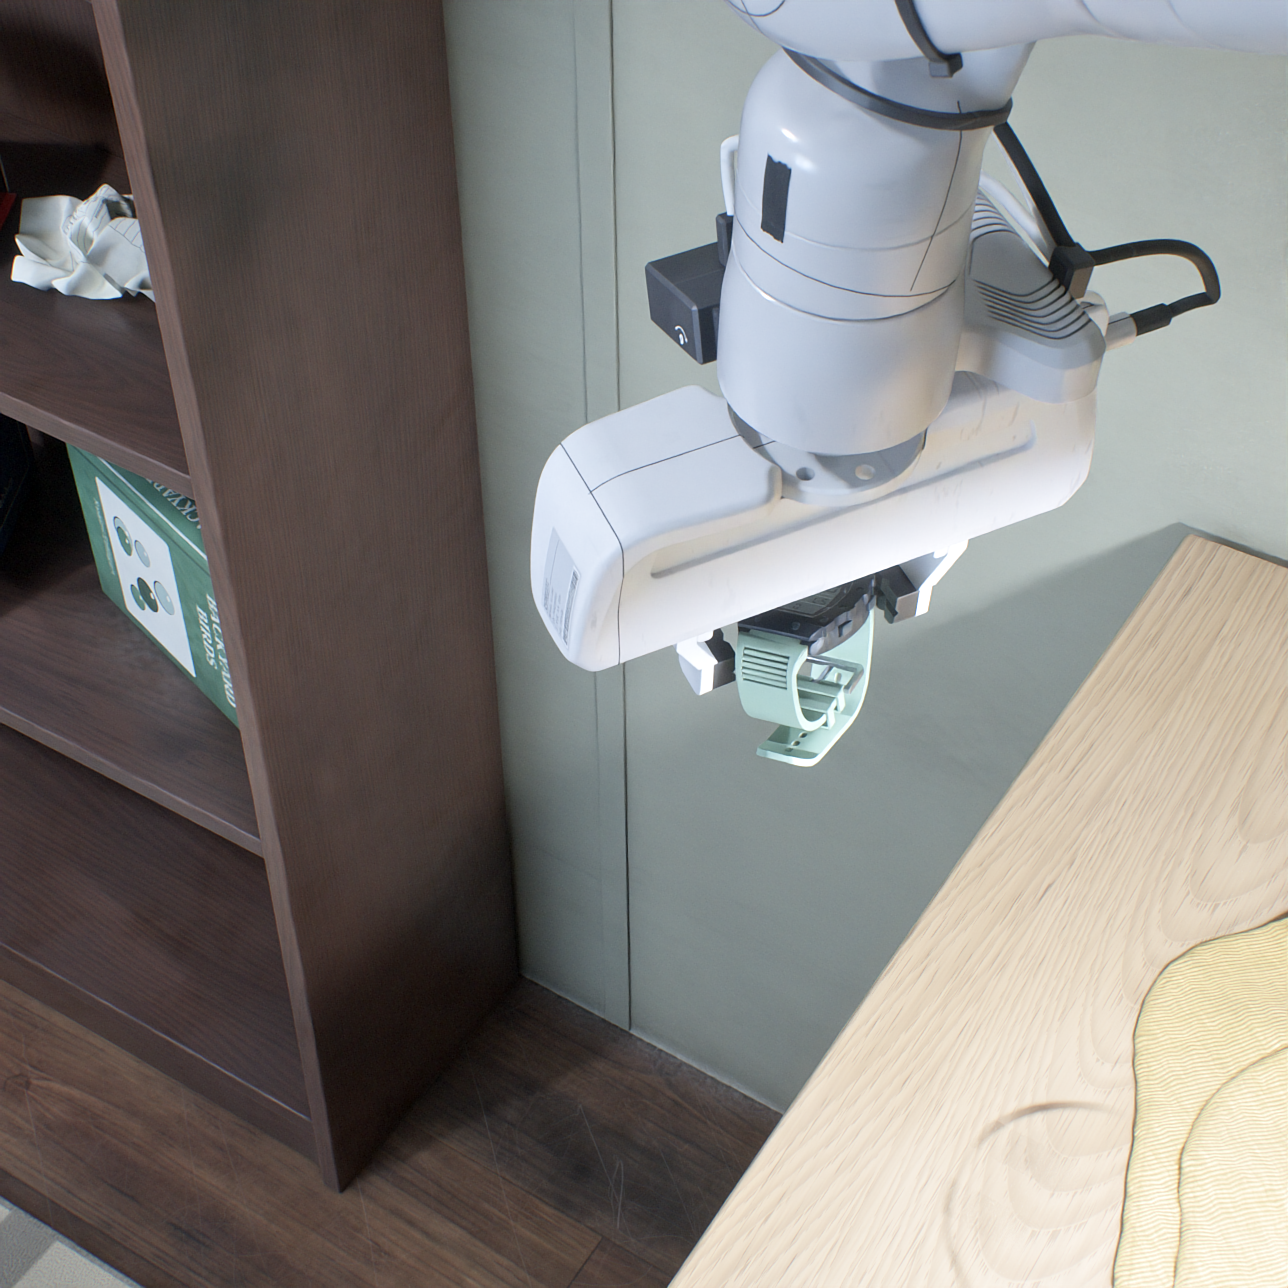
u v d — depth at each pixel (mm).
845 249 607
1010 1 496
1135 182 1084
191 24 1087
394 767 1545
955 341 657
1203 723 1063
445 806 1637
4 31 1490
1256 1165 875
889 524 732
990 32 510
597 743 1621
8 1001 1874
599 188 1281
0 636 1618
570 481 685
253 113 1150
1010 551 1274
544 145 1290
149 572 1541
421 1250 1697
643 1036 1834
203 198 1141
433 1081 1807
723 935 1678
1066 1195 875
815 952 1623
